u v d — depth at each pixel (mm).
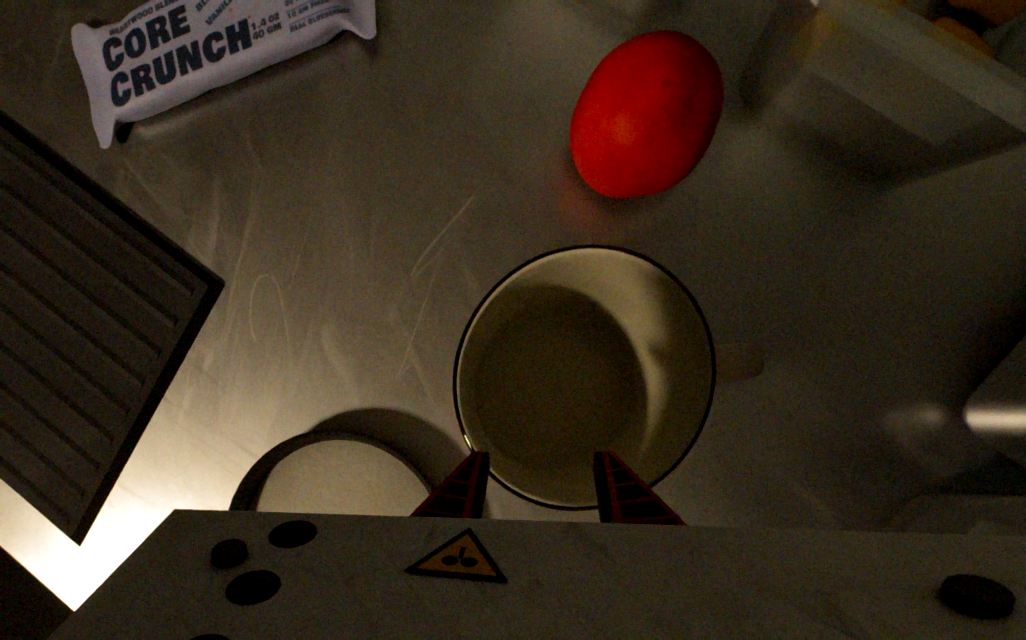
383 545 100
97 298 353
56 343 363
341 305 327
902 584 76
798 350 278
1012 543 80
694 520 297
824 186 269
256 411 346
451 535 100
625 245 291
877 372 272
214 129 333
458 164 305
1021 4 228
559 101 291
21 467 379
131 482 371
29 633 1496
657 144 244
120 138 347
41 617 1483
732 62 272
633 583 84
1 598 1505
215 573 100
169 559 106
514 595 85
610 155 253
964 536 83
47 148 359
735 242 280
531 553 93
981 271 259
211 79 317
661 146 244
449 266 311
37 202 355
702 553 87
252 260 336
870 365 272
